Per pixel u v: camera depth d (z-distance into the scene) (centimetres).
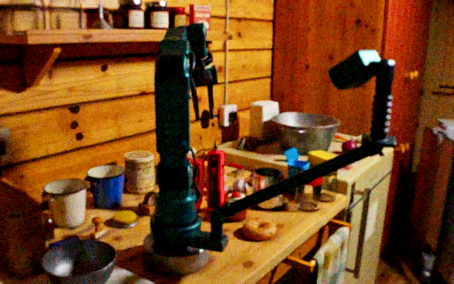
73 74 117.2
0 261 87.8
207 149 177.4
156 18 123.0
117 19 126.4
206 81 92.9
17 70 103.5
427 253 213.2
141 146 143.9
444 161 190.2
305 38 190.8
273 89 206.6
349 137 187.2
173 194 84.9
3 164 104.5
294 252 115.7
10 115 105.6
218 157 112.1
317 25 186.0
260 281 100.7
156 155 150.6
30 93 107.5
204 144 172.5
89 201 122.0
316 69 190.6
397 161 220.5
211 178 114.2
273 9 198.6
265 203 117.9
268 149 163.5
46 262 75.6
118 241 99.0
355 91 181.4
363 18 172.8
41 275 80.1
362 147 72.3
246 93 191.6
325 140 153.5
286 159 148.2
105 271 73.3
